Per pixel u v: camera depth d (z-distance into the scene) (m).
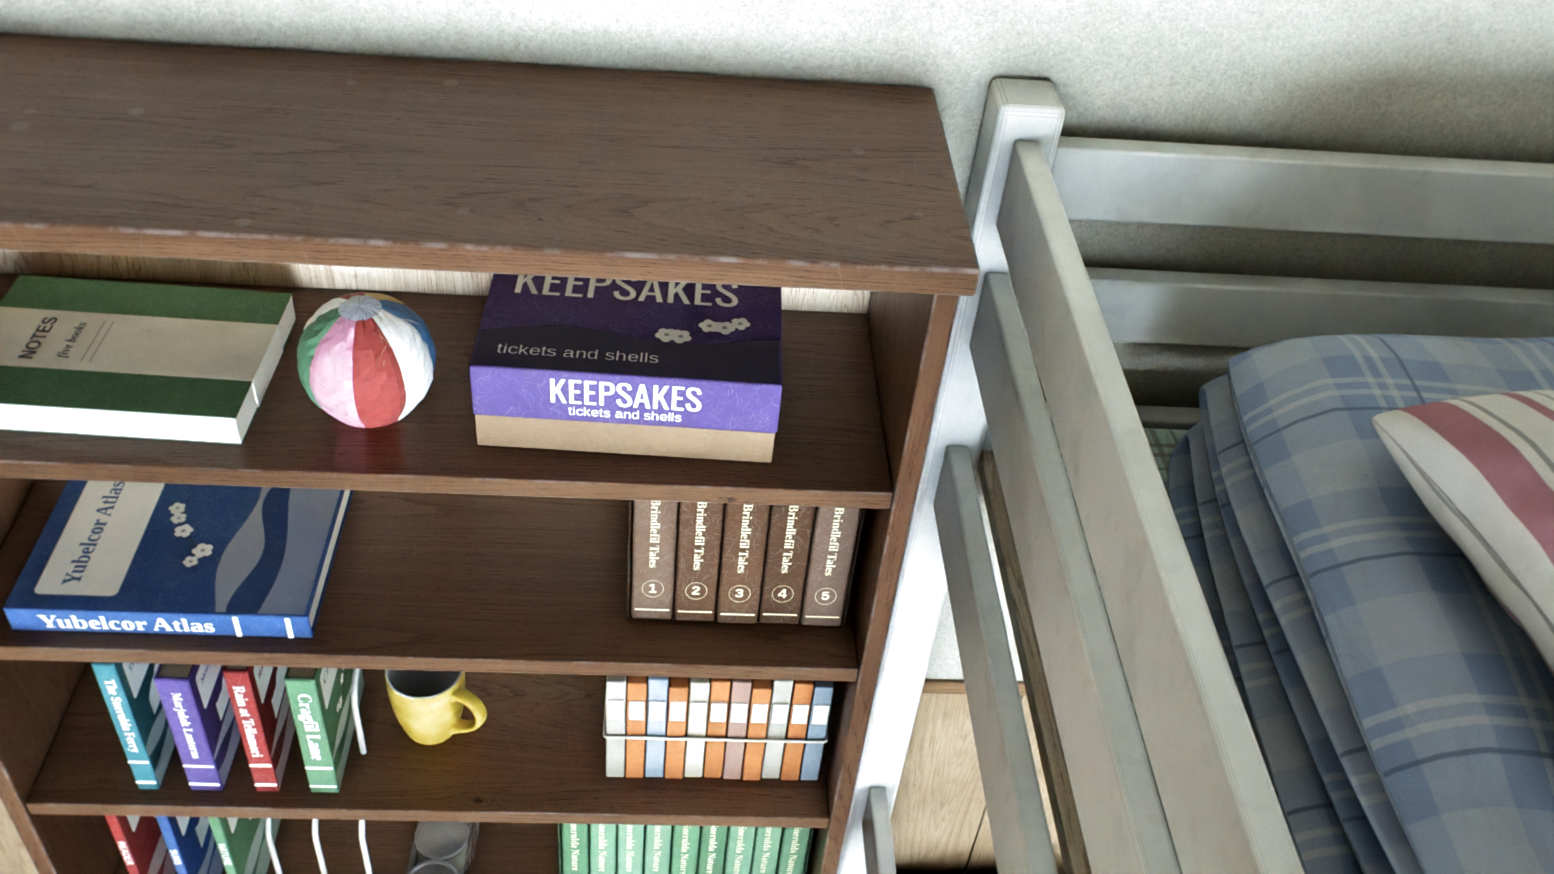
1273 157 1.296
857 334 1.408
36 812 1.518
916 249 1.070
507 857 1.827
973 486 1.449
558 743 1.623
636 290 1.275
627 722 1.525
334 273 1.383
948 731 1.945
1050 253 1.117
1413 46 1.272
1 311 1.274
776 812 1.576
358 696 1.631
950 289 1.066
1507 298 1.414
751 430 1.220
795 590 1.394
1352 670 0.913
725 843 1.684
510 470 1.215
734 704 1.507
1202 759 0.770
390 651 1.366
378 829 1.843
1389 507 1.004
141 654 1.346
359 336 1.180
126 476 1.189
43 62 1.180
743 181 1.126
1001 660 1.272
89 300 1.298
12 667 1.465
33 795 1.515
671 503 1.309
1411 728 0.866
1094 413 0.987
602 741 1.630
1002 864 1.191
